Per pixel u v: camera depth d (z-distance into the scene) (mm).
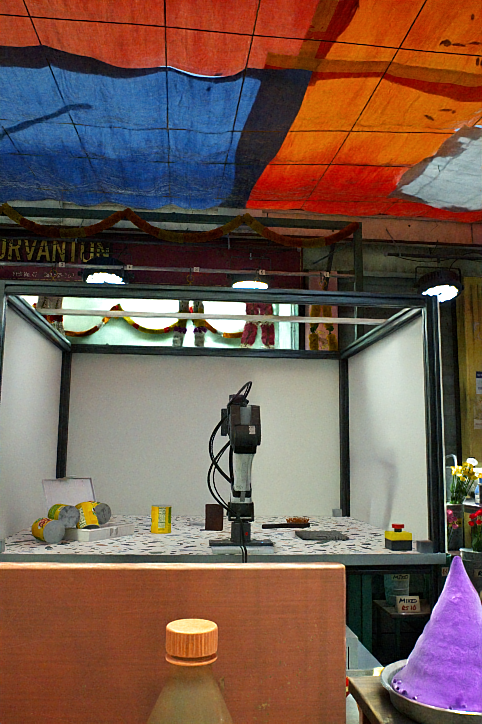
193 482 2955
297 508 2979
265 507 2967
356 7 2166
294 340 4893
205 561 1798
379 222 4236
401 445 2278
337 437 3047
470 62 2445
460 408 4599
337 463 3028
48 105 2791
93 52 2429
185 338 5763
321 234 4184
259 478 2984
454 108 2726
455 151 3116
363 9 2180
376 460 2573
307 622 441
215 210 4144
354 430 2922
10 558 1751
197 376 3031
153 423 2979
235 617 437
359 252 3337
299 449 3022
